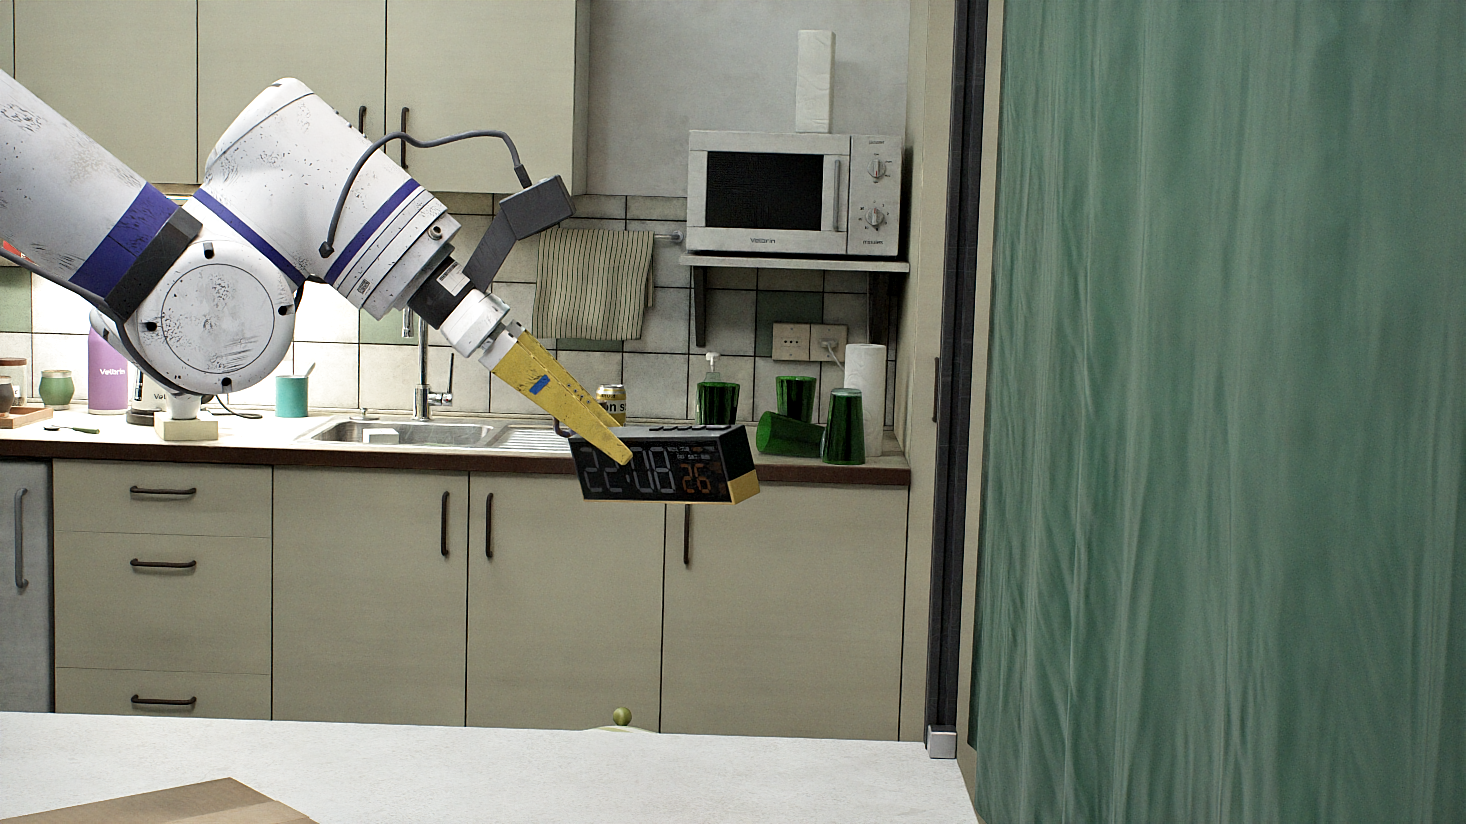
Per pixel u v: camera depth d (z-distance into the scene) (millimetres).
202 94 4304
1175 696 1085
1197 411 1055
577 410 1481
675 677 4156
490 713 4173
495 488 4117
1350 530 769
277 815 1357
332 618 4156
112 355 4507
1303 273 825
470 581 4141
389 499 4124
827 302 4646
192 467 4125
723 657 4149
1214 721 1000
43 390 4562
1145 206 1165
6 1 4290
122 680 4181
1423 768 667
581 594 4139
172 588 4156
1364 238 763
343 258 1460
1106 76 1327
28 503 4148
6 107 1271
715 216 4317
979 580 2031
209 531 4140
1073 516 1460
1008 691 1738
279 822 1343
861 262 4275
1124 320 1288
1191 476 1065
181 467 4126
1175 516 1090
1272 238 882
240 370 1304
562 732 2057
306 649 4165
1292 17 860
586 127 4581
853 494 4103
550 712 4170
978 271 4045
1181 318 1087
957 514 2005
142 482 4131
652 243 4574
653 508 4115
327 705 4178
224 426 4397
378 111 4301
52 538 4191
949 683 2025
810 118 4371
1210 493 1019
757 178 4572
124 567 4153
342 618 4156
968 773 4167
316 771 1901
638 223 4635
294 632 4161
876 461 4166
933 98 4006
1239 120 977
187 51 4294
